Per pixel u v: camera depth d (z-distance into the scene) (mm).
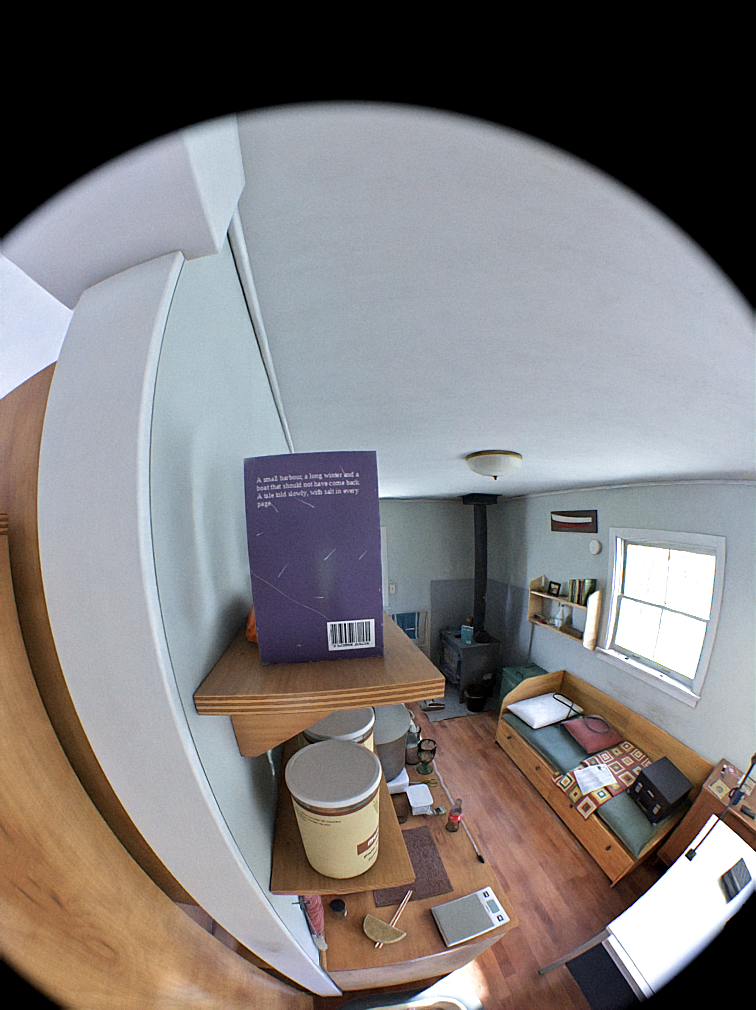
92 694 163
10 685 126
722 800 406
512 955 614
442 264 252
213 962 211
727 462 502
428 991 483
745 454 338
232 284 237
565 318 301
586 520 2053
